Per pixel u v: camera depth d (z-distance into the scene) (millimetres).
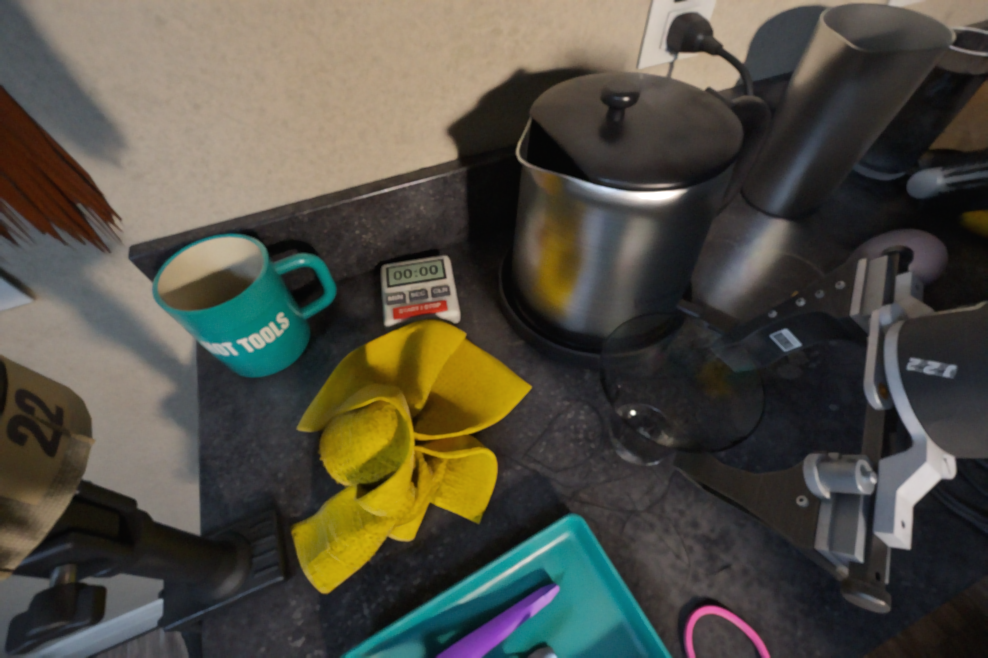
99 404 462
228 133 316
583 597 273
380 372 373
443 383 366
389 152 376
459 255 457
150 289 385
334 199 374
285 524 306
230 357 344
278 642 266
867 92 364
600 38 373
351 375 366
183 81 283
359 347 368
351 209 382
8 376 130
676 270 306
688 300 387
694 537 295
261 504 314
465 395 359
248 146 328
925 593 273
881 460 166
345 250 413
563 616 268
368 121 349
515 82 373
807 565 283
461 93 362
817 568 282
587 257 292
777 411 346
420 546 295
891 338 169
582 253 292
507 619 260
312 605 277
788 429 337
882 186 506
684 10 376
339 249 409
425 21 312
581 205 266
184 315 297
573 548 290
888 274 214
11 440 124
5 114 132
